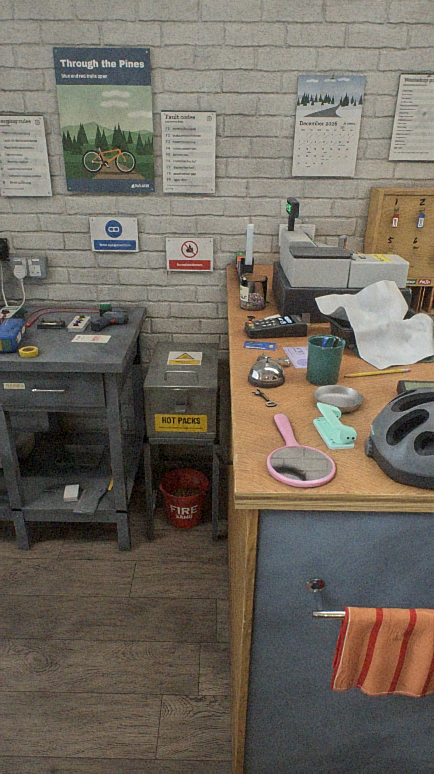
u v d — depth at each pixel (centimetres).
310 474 85.6
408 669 92.8
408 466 82.4
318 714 110.7
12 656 176.1
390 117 202.5
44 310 230.9
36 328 209.7
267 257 226.7
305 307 155.5
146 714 159.0
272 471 86.2
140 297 235.4
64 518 214.1
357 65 195.2
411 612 87.7
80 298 236.1
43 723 156.3
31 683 167.6
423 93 197.8
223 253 226.3
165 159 208.9
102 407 190.9
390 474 85.5
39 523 236.0
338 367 117.0
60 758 147.6
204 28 190.8
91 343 195.4
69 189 214.4
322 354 114.5
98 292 234.8
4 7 189.0
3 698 163.0
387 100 200.0
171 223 221.1
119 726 155.7
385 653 90.1
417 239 209.1
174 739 152.5
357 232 221.4
